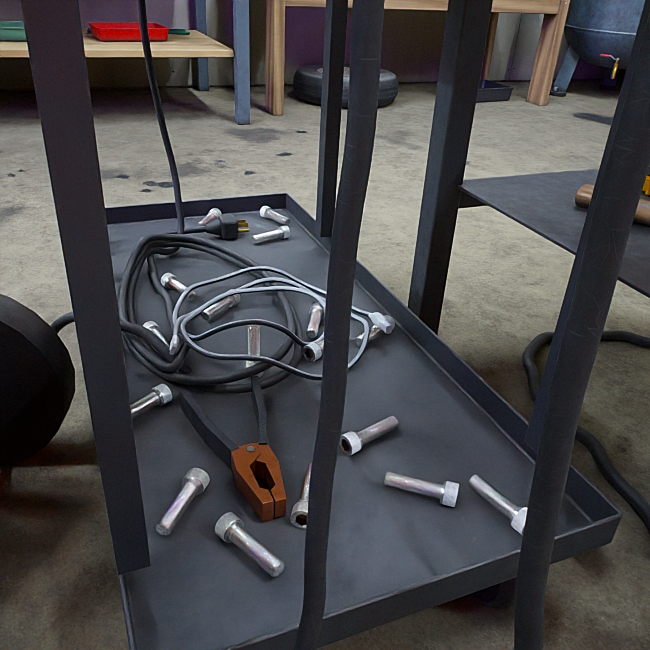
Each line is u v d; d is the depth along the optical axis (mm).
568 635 543
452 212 804
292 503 479
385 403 593
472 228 1364
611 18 2544
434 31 2823
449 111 733
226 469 507
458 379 624
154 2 2347
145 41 754
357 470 514
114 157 1673
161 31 2032
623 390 866
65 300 999
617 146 248
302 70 2406
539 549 328
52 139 254
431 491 482
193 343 618
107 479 347
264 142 1884
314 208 1419
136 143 1801
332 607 405
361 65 221
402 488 489
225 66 2553
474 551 449
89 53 1818
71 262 281
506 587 515
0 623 525
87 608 541
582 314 277
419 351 675
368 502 484
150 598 404
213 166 1651
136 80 2452
